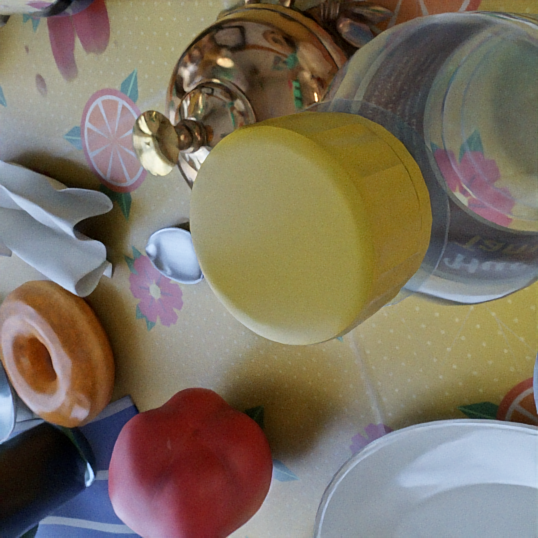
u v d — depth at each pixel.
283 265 0.087
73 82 0.364
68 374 0.391
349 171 0.077
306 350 0.316
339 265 0.081
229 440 0.304
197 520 0.291
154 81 0.326
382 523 0.306
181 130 0.222
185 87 0.246
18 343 0.425
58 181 0.386
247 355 0.342
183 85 0.247
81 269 0.375
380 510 0.302
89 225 0.393
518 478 0.257
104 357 0.397
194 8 0.297
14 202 0.402
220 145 0.087
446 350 0.269
